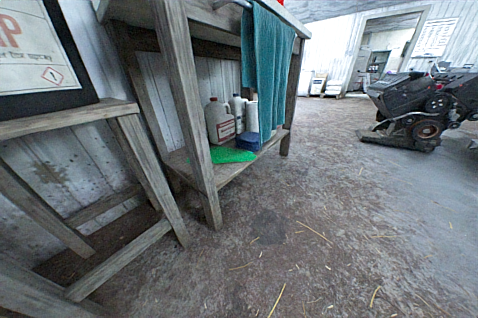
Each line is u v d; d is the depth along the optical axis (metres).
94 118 0.237
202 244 0.562
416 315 0.350
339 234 0.573
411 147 1.159
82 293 0.302
